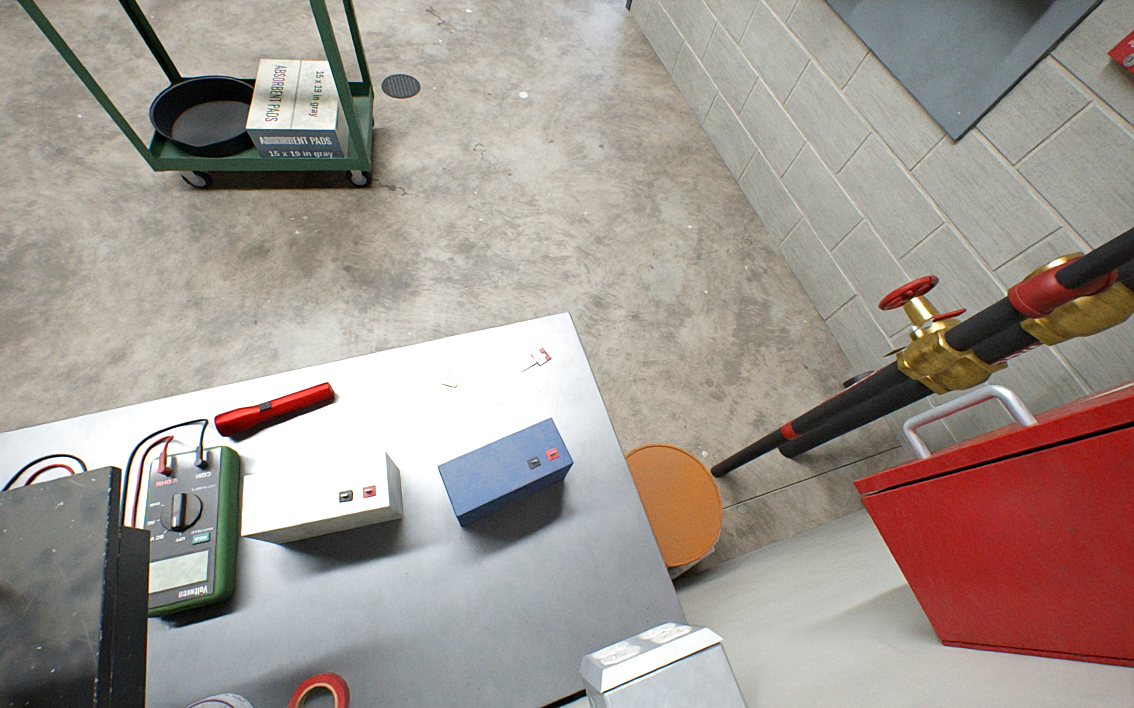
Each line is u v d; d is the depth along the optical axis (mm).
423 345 728
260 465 622
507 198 2104
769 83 2005
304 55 2359
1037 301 663
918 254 1574
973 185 1380
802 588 737
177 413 639
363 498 532
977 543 320
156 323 1646
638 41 2775
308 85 1840
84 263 1713
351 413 668
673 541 1181
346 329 1726
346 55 2398
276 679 525
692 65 2454
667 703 349
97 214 1810
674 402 1759
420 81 2380
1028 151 1244
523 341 753
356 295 1793
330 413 664
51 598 293
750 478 1663
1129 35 1012
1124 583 251
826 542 1149
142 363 1579
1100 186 1131
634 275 2000
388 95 2304
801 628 534
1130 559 246
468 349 735
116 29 2275
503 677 552
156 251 1771
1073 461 260
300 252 1847
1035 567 289
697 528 1203
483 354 734
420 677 542
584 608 595
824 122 1797
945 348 793
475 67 2483
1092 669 267
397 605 571
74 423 617
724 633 632
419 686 539
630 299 1942
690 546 1181
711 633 376
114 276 1705
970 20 1283
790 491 1660
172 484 562
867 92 1615
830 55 1713
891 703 307
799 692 371
